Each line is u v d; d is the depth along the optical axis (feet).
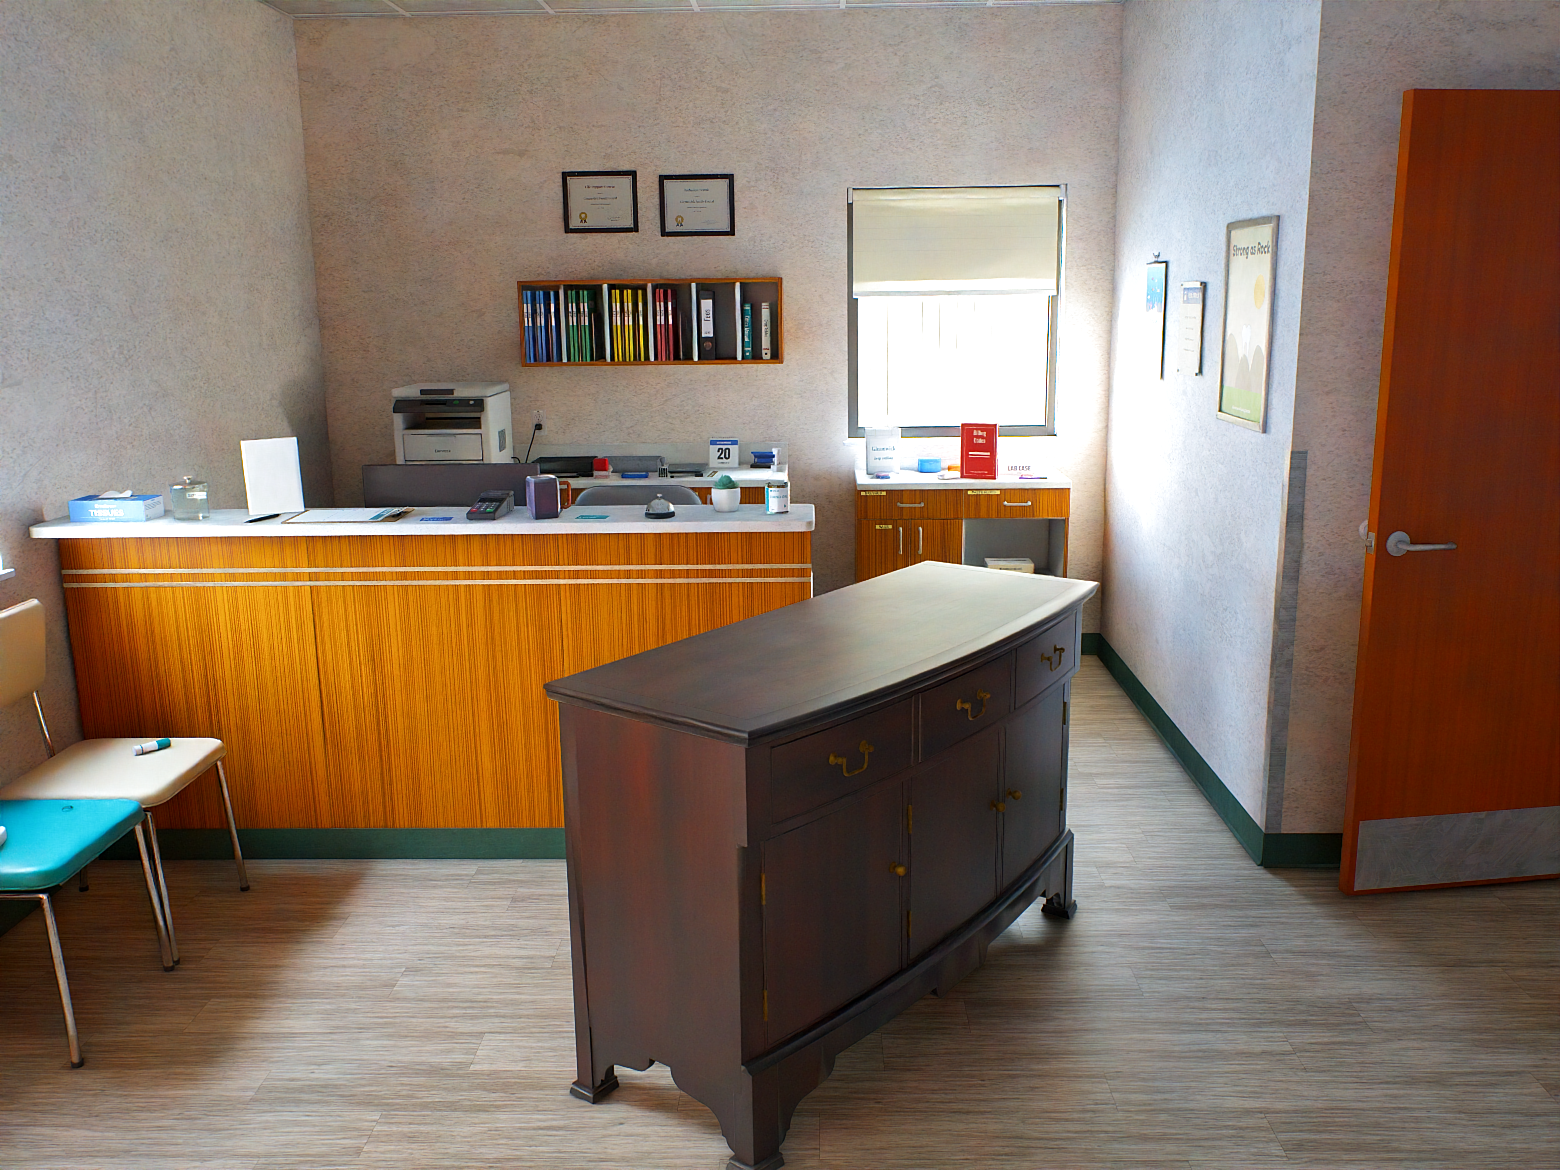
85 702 12.967
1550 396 11.358
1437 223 10.879
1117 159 18.720
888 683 8.535
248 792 13.129
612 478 18.442
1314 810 12.692
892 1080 9.430
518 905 12.200
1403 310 10.993
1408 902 12.029
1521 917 11.718
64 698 12.826
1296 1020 10.129
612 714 8.352
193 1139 8.873
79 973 11.075
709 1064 8.470
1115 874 12.679
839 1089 9.333
